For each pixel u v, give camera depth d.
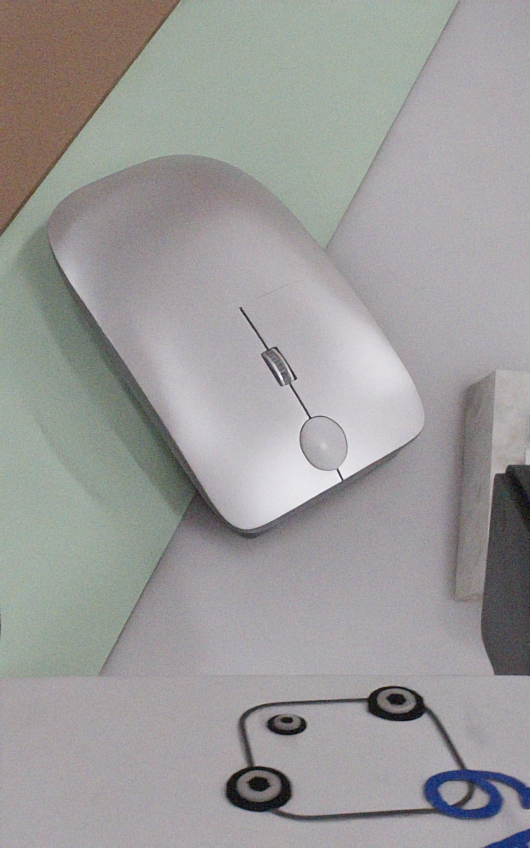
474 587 0.268
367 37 0.352
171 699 0.105
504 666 0.168
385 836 0.085
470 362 0.305
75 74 0.324
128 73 0.331
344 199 0.321
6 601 0.254
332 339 0.275
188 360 0.264
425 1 0.363
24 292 0.292
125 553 0.263
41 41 0.328
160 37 0.340
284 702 0.104
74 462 0.272
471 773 0.093
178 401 0.261
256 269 0.278
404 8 0.360
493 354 0.308
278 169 0.323
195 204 0.285
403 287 0.313
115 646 0.255
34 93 0.319
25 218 0.302
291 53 0.345
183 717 0.102
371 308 0.308
